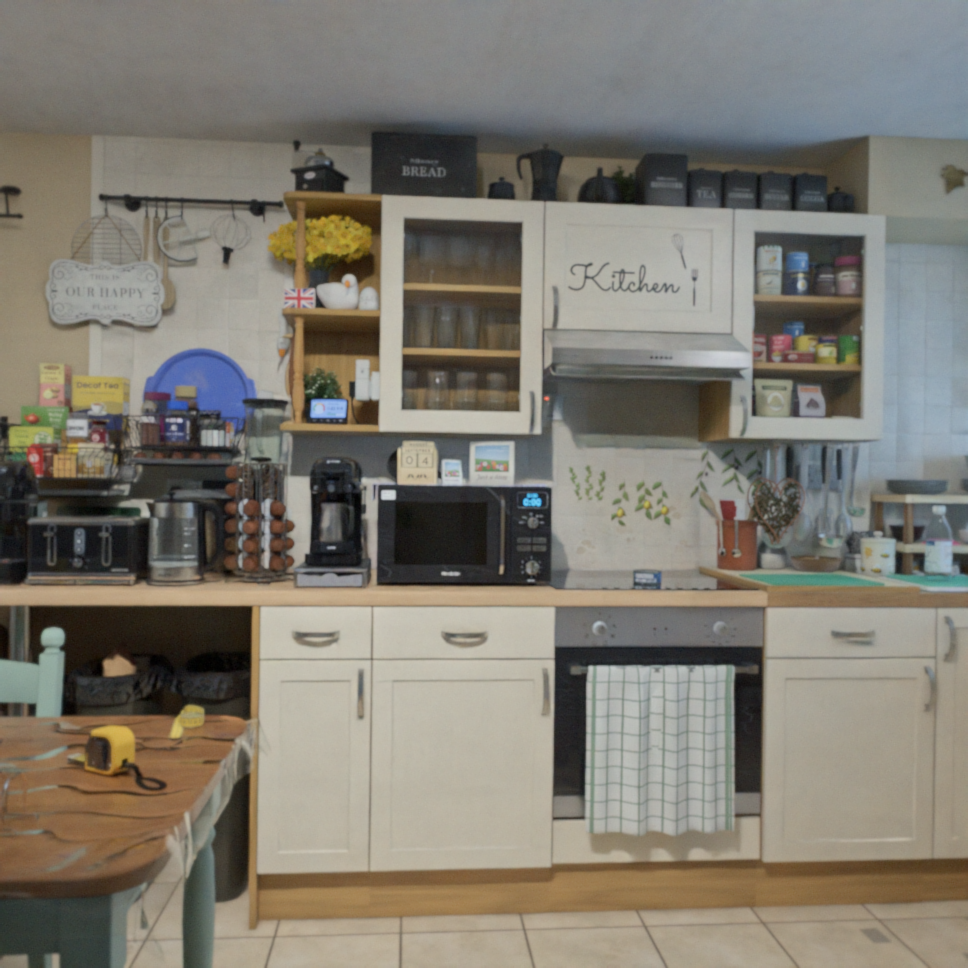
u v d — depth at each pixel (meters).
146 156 2.912
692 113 2.669
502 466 2.729
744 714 2.476
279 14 2.135
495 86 2.506
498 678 2.400
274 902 2.403
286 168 2.950
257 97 2.599
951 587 2.530
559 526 3.031
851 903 2.538
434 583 2.578
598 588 2.466
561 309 2.713
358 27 2.191
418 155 2.729
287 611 2.353
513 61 2.356
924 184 2.828
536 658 2.630
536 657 2.409
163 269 2.857
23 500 2.458
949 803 2.508
